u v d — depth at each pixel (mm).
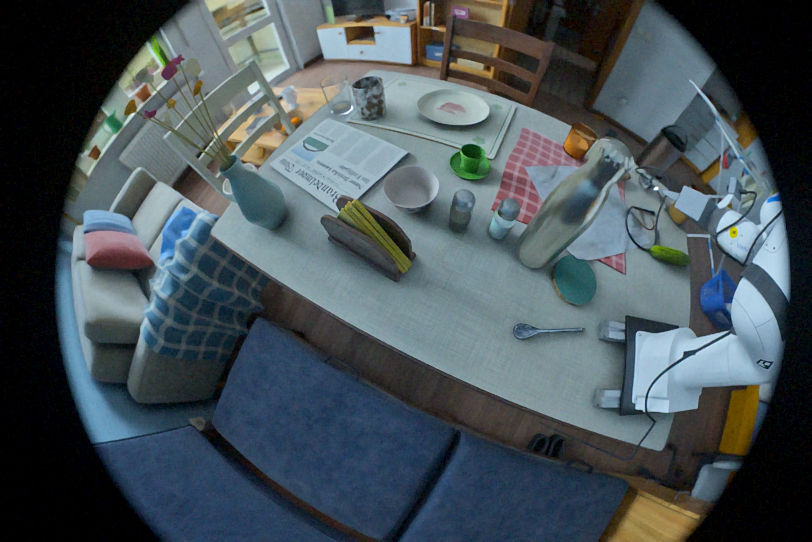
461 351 361
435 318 377
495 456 567
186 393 670
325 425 594
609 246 417
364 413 606
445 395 1012
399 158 468
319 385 626
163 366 542
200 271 623
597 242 419
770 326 67
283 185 468
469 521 492
